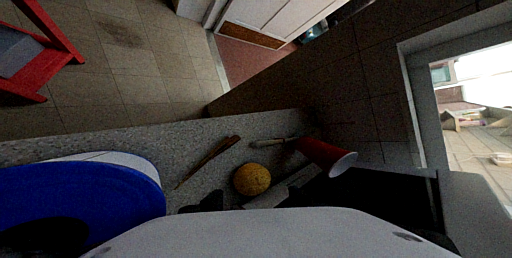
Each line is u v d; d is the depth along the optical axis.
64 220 0.120
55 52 0.611
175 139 0.195
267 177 0.244
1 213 0.062
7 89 0.488
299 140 0.316
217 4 1.006
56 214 0.070
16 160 0.120
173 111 0.995
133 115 0.858
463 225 0.134
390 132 0.325
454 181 0.199
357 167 0.296
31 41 0.534
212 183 0.219
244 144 0.264
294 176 0.303
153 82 0.942
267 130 0.305
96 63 0.788
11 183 0.064
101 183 0.081
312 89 0.436
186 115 1.044
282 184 0.276
